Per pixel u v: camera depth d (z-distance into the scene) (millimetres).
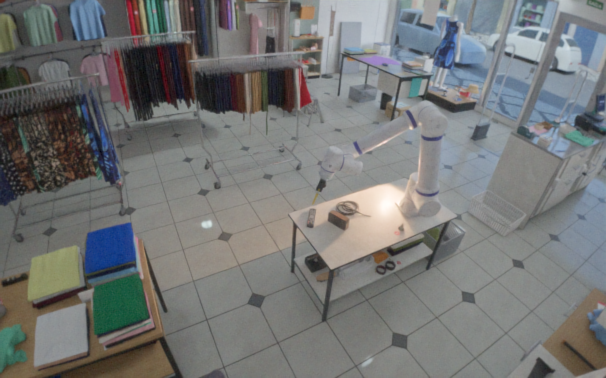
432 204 2132
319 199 3604
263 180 3852
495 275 2812
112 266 1551
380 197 2599
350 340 2259
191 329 2252
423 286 2685
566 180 3306
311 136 4903
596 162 3709
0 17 3866
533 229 3371
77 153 2702
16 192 2560
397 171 4197
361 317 2417
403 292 2625
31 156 2505
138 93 4139
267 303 2473
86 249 1606
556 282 2756
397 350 2210
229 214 3307
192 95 4463
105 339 1298
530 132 3141
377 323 2381
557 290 2679
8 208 3149
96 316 1326
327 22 7069
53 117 2479
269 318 2368
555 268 2900
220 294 2513
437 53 6305
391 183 2778
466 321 2416
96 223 3071
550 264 2943
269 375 2027
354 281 2442
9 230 2886
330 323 2362
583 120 3462
